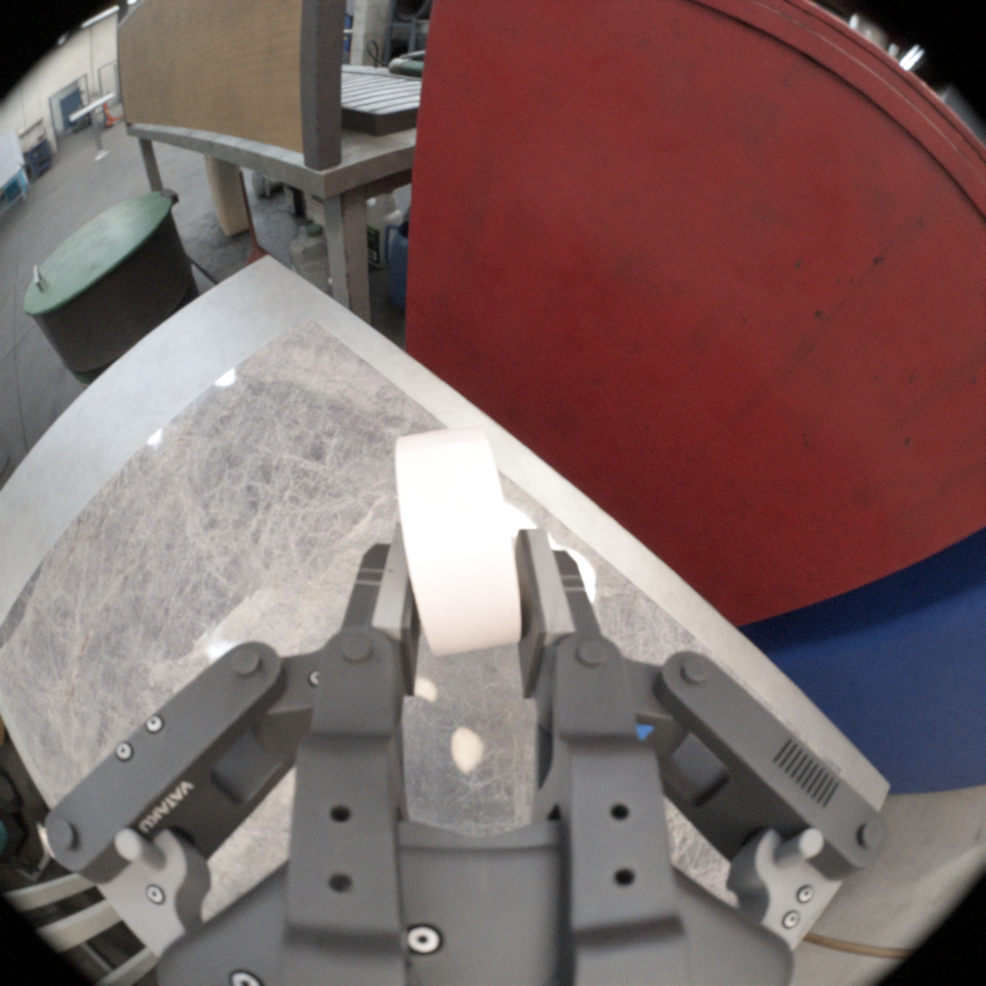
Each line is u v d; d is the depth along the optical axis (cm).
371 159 45.3
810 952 25.8
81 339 61.1
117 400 26.9
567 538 28.2
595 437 49.4
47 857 37.6
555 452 56.9
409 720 22.1
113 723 17.6
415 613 8.6
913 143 7.1
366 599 8.4
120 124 335.6
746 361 29.4
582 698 6.0
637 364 37.9
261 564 24.2
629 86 18.3
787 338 25.3
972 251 8.4
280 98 33.5
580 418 48.9
